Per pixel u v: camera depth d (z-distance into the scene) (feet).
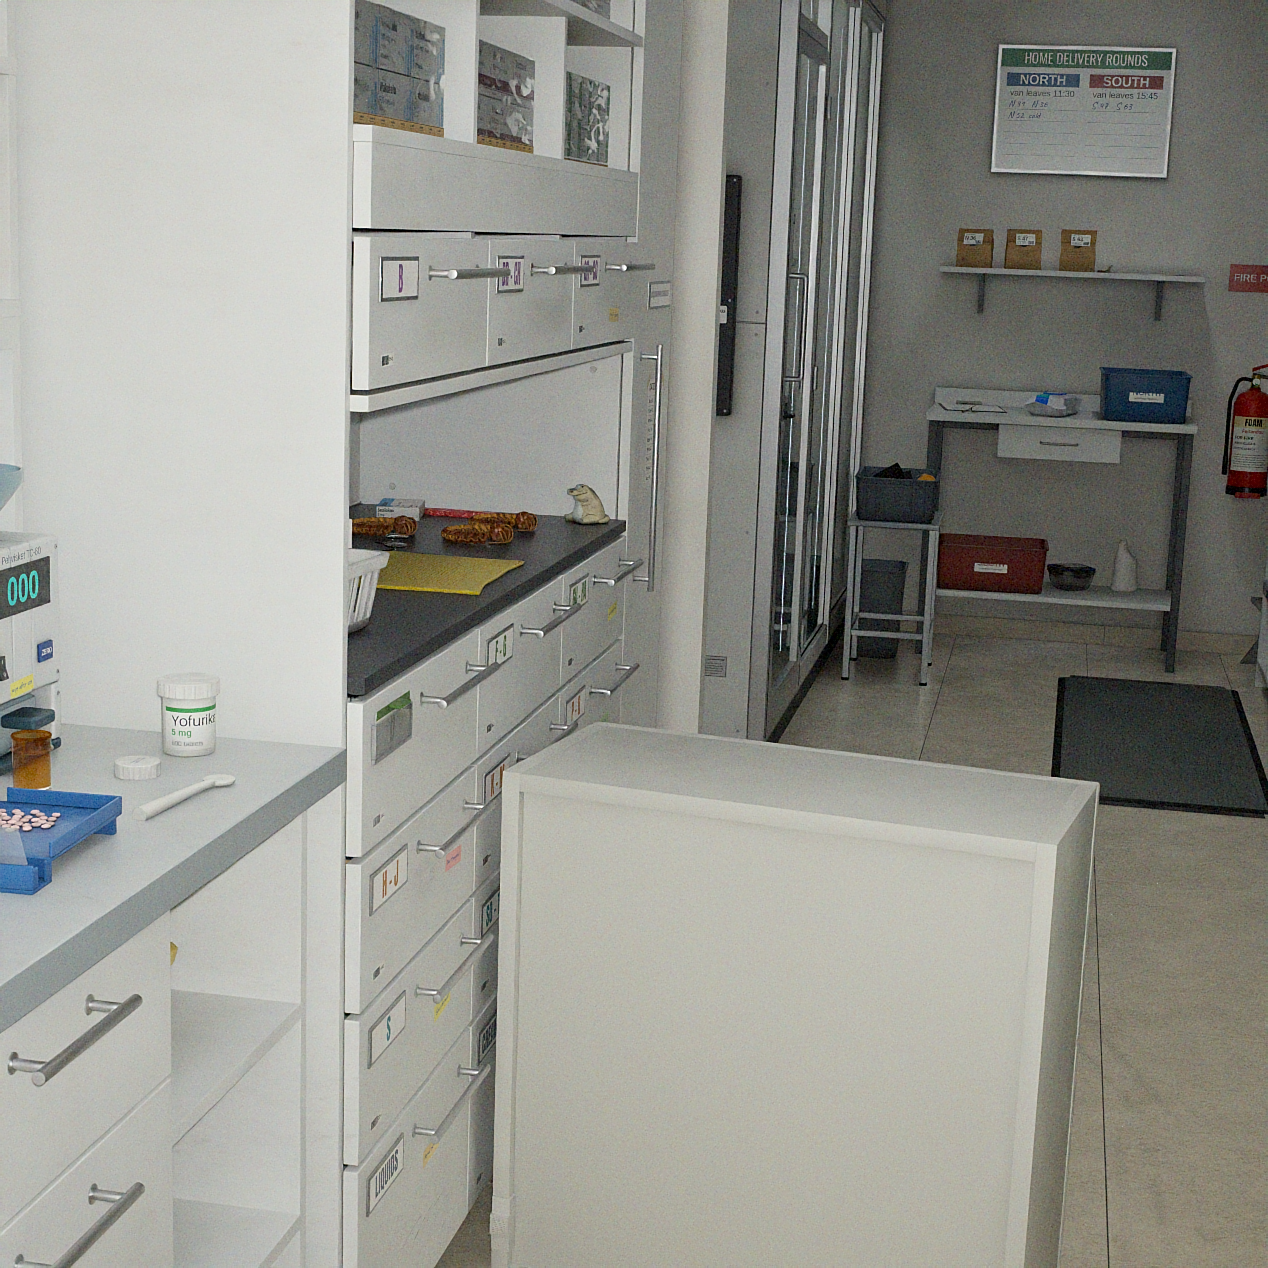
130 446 7.746
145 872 6.124
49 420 7.793
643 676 13.246
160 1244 6.501
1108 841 17.750
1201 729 21.979
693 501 13.496
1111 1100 12.320
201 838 6.482
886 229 26.281
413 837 8.547
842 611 25.942
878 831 8.864
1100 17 25.319
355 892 7.924
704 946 9.305
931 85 25.860
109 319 7.674
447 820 9.028
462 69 8.857
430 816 8.767
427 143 8.055
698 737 10.229
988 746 20.985
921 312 26.377
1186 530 26.199
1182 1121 12.052
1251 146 25.235
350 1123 8.103
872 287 26.444
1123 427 24.535
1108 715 22.487
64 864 6.170
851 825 8.903
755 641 19.082
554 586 10.675
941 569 25.587
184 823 6.636
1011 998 8.835
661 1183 9.578
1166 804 18.980
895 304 26.424
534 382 12.319
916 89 25.905
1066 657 25.723
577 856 9.457
